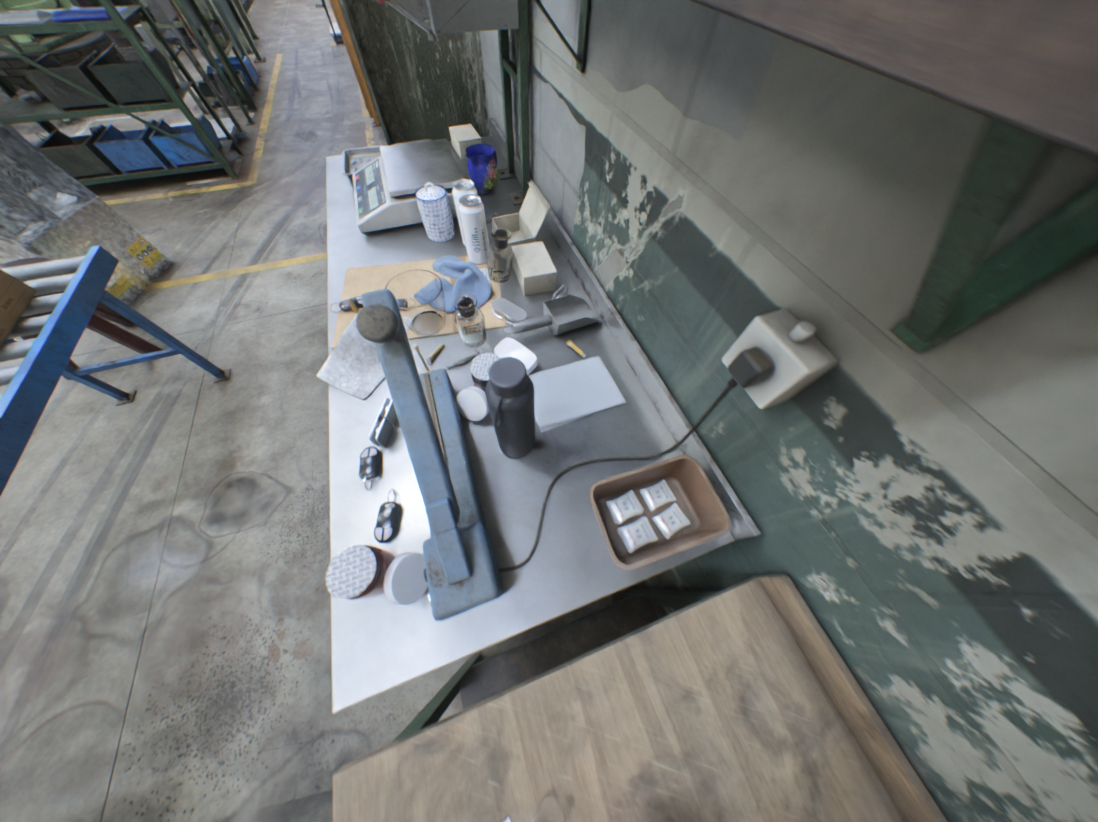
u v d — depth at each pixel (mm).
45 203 1724
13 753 970
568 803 398
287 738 998
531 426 540
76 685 1051
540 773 411
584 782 408
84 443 1479
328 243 966
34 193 1692
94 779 946
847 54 93
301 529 1308
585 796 402
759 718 442
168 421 1544
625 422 674
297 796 937
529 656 956
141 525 1304
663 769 415
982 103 74
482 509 577
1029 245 205
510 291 873
